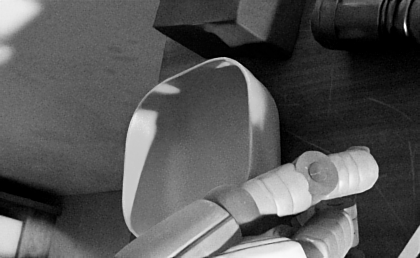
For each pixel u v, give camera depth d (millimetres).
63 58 951
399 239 323
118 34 850
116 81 1005
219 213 216
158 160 430
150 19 799
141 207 409
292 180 234
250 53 425
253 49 416
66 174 1640
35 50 938
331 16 352
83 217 1794
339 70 382
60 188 1810
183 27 415
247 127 409
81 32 861
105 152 1395
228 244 210
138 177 416
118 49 894
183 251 201
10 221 1772
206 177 419
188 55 480
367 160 249
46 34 882
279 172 235
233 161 408
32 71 1016
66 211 1857
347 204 257
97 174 1593
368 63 369
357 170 246
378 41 340
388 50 363
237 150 409
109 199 1742
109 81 1009
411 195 326
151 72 953
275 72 416
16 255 1769
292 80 404
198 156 430
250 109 354
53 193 1889
